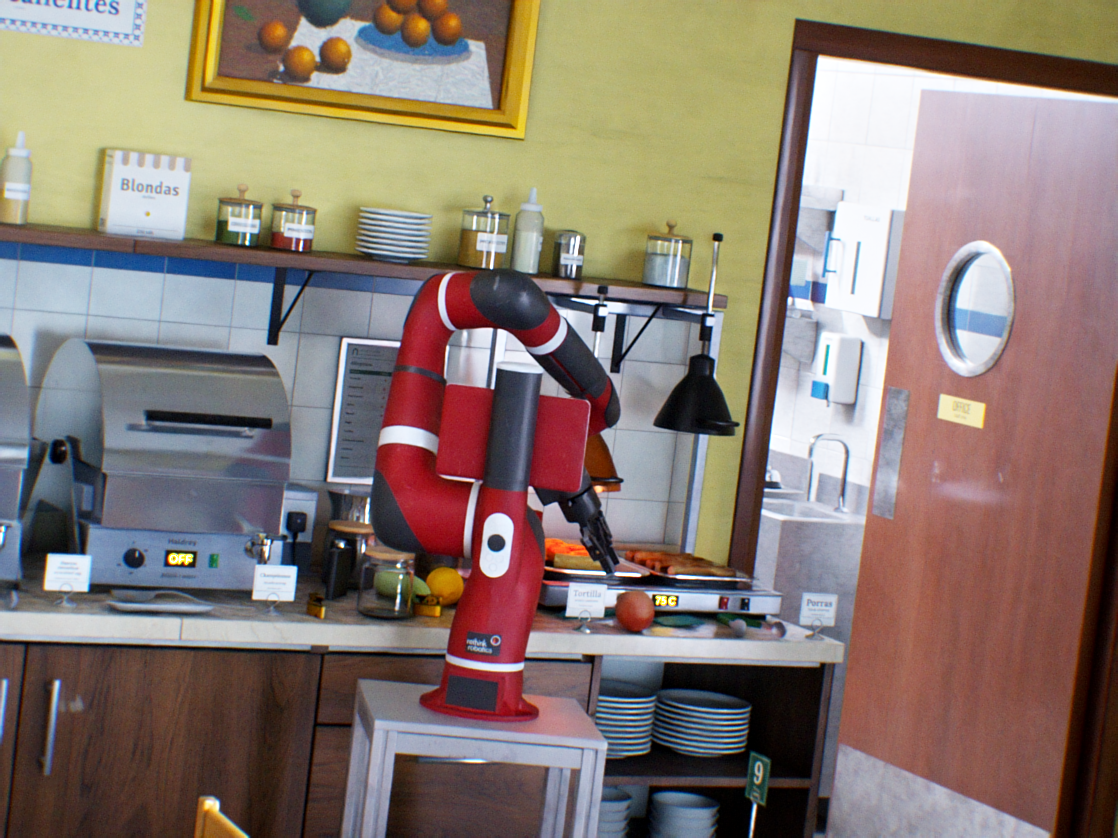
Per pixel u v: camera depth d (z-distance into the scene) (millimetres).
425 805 5803
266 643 5641
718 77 6669
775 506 8736
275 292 6267
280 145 6242
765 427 6813
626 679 6699
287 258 6020
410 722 5226
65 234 5817
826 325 8890
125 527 5654
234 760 5619
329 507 6380
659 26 6591
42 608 5442
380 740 5216
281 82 6218
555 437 5394
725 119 6689
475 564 5374
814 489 8883
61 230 5867
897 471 8089
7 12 5955
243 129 6203
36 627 5391
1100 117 7424
